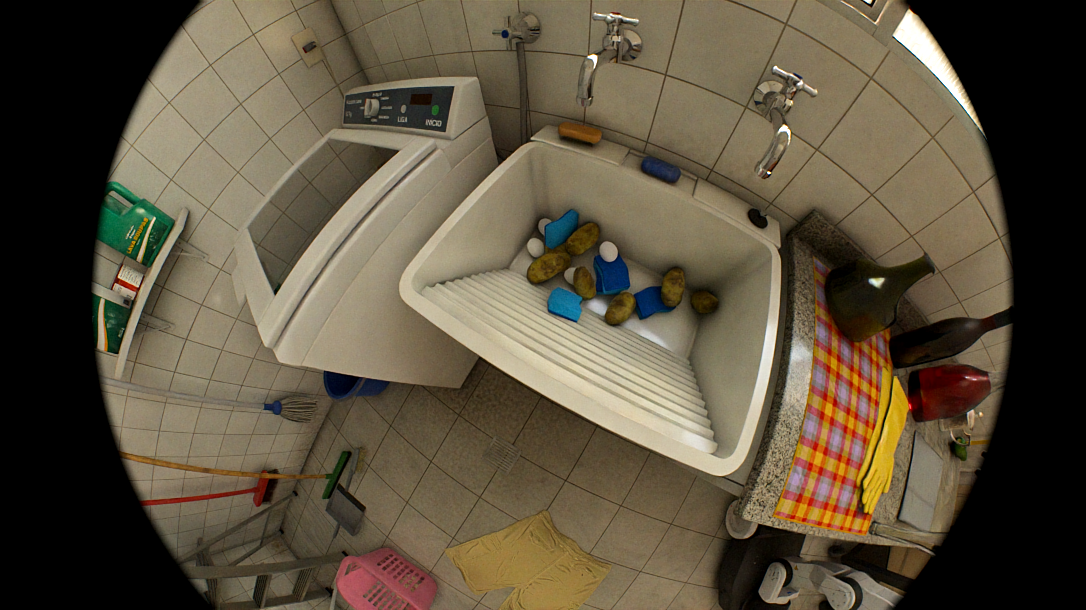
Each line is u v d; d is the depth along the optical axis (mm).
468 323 354
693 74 264
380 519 800
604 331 510
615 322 530
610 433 1001
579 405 275
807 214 323
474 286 470
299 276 276
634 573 699
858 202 225
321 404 963
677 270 547
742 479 242
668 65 273
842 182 229
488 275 549
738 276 454
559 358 353
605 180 466
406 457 952
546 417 1041
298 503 755
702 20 183
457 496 886
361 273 373
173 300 223
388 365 543
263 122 328
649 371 417
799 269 328
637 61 292
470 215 414
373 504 831
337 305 346
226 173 294
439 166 425
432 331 678
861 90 111
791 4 94
